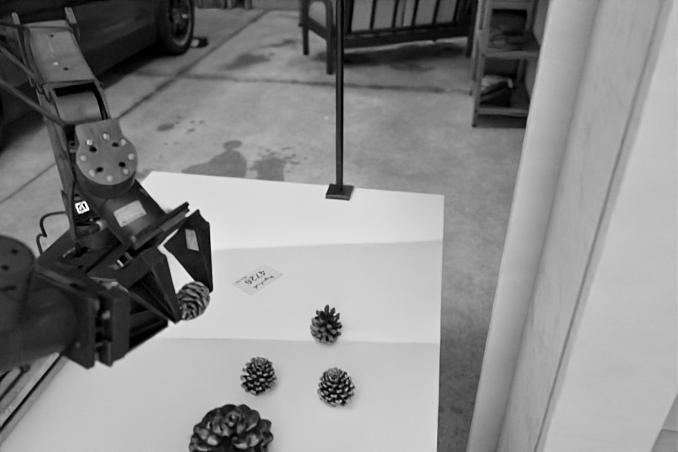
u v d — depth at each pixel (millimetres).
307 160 3413
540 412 677
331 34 4672
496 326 838
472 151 3519
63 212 1073
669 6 409
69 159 621
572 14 605
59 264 599
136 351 932
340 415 821
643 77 447
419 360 913
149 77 4816
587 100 599
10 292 444
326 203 1349
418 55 5381
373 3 4679
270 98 4358
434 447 775
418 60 5237
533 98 660
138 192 673
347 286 1077
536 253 762
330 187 1392
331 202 1353
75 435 792
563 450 649
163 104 4250
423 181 3177
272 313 1011
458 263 2508
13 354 490
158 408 832
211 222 1276
